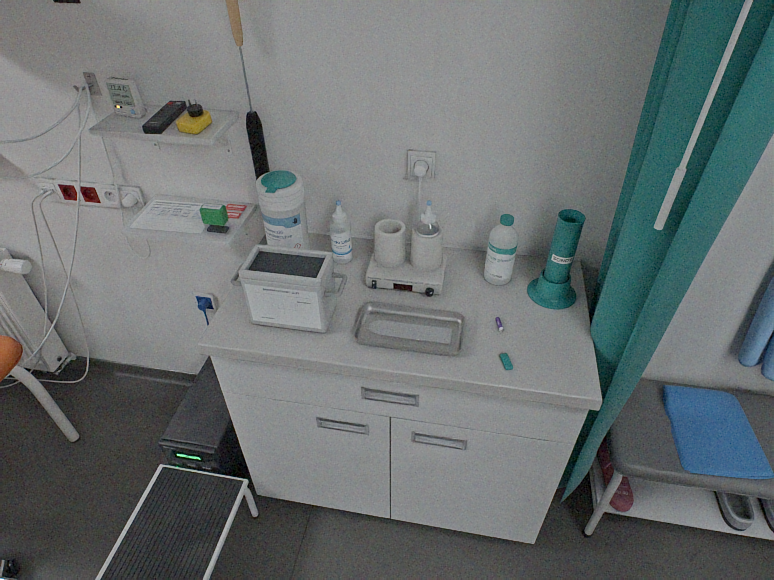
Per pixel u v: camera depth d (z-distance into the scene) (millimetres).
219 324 1281
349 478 1554
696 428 1514
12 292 1878
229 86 1327
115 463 1938
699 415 1541
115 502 1825
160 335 2048
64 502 1825
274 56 1256
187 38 1266
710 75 830
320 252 1221
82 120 1472
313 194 1492
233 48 1262
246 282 1184
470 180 1375
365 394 1285
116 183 1575
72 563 1672
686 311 1521
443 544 1712
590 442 1375
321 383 1278
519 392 1137
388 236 1313
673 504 1656
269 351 1214
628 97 1172
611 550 1695
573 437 1236
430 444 1359
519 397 1148
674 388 1578
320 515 1787
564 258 1250
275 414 1403
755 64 765
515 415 1222
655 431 1509
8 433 2037
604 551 1693
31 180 1650
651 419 1540
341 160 1406
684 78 863
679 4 972
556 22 1102
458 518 1592
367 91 1271
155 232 1439
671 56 984
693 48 836
